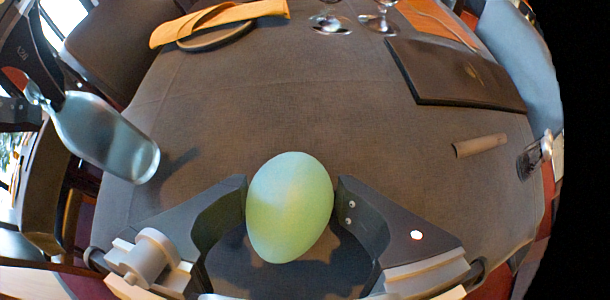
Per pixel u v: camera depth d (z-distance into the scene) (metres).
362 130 0.168
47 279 0.620
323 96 0.196
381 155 0.153
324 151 0.168
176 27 0.290
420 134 0.150
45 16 0.791
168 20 0.536
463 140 0.130
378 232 0.071
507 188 0.079
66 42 0.230
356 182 0.104
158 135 0.226
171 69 0.292
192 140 0.208
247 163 0.180
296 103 0.199
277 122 0.193
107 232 0.177
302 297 0.116
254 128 0.196
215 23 0.283
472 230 0.088
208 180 0.181
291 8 0.309
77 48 0.263
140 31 0.432
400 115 0.165
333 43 0.234
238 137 0.196
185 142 0.209
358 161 0.156
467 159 0.120
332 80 0.203
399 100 0.172
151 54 0.489
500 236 0.062
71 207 0.619
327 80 0.205
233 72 0.246
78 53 0.269
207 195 0.100
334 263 0.123
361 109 0.179
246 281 0.131
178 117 0.231
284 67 0.229
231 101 0.221
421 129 0.152
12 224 0.317
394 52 0.192
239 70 0.245
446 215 0.109
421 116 0.158
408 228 0.057
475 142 0.119
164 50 0.341
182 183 0.186
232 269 0.138
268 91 0.215
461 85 0.144
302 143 0.177
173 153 0.206
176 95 0.253
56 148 0.561
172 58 0.311
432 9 0.252
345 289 0.111
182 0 0.599
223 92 0.231
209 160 0.191
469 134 0.129
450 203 0.112
